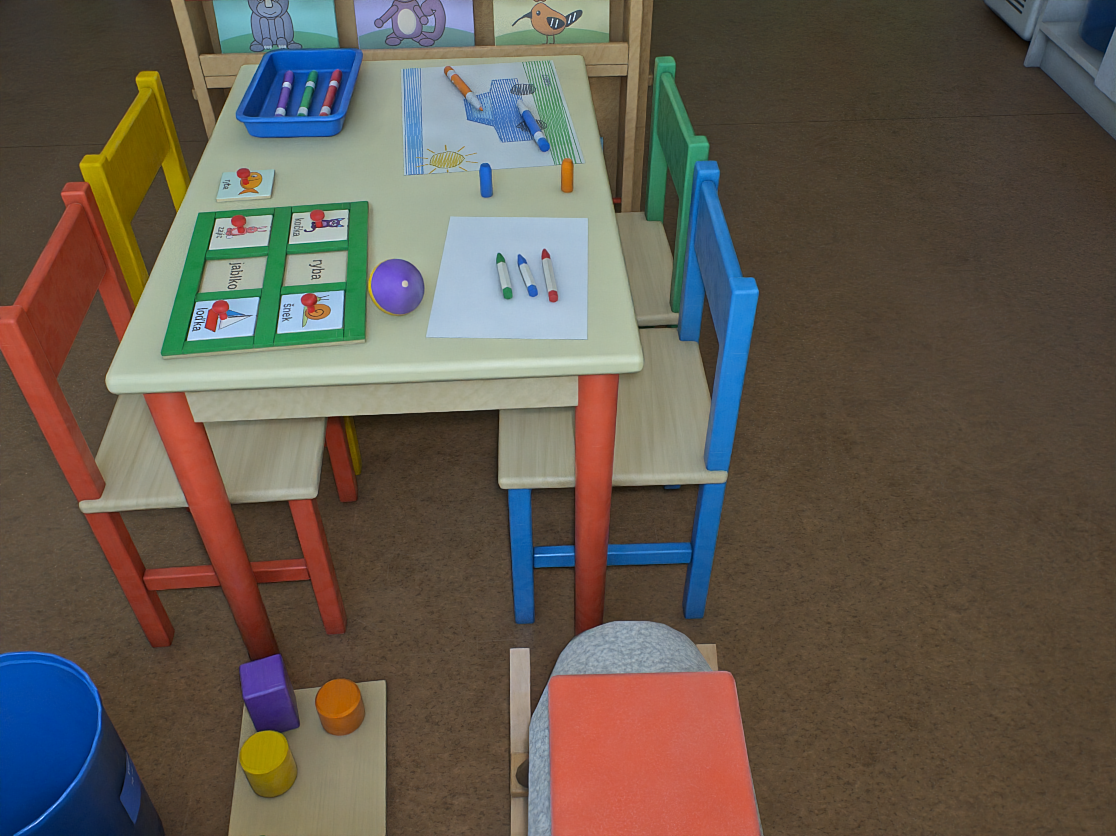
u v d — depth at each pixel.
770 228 1.944
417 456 1.473
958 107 2.342
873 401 1.559
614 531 1.361
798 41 2.646
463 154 1.135
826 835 1.044
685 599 1.233
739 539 1.349
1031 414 1.534
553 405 0.918
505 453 1.081
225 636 1.235
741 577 1.300
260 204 1.055
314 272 0.950
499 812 1.064
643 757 0.717
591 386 0.891
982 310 1.738
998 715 1.148
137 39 2.683
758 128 2.266
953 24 2.730
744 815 0.687
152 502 1.035
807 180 2.086
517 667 1.072
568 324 0.893
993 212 1.985
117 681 1.188
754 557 1.325
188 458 0.924
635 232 1.417
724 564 1.317
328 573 1.151
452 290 0.933
